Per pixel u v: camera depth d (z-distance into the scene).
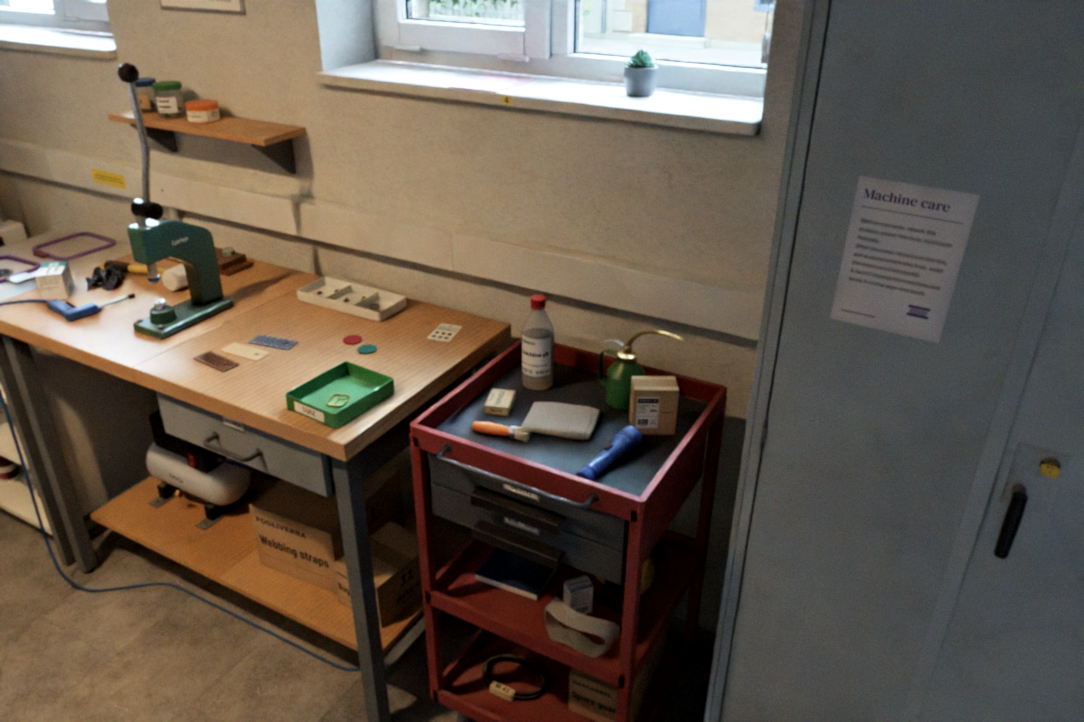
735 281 1.757
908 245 1.113
